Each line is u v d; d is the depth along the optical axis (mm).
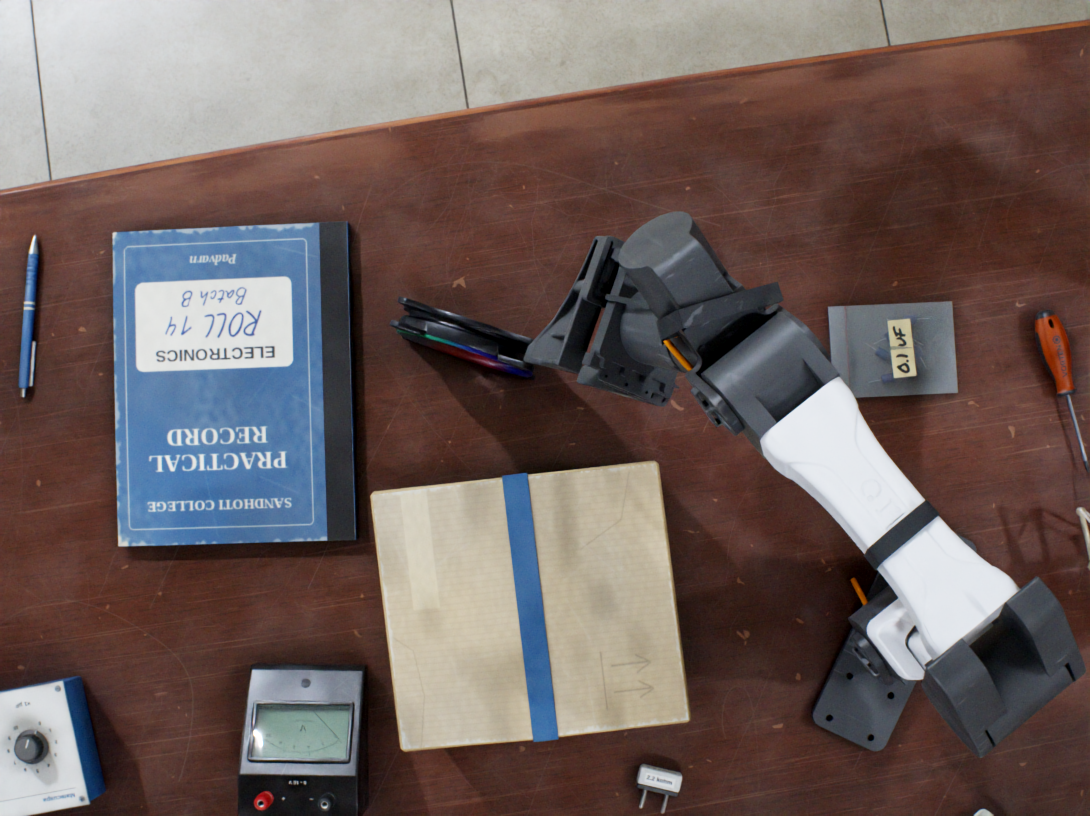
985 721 1092
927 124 1538
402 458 1523
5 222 1538
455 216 1536
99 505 1522
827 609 1514
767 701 1509
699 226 1534
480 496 1321
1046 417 1522
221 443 1512
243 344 1517
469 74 2445
